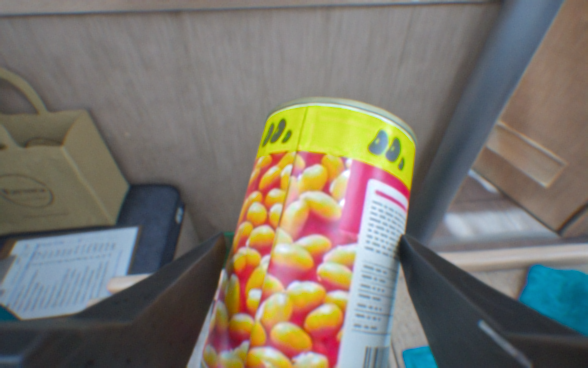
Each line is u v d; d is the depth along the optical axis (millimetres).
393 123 122
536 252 393
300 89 730
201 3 580
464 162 782
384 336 109
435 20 639
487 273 396
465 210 1398
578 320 328
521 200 1390
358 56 683
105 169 778
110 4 571
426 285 98
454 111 806
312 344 95
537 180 1293
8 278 677
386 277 111
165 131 788
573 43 1053
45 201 716
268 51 661
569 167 1175
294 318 97
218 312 115
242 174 915
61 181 679
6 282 670
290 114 126
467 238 1286
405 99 770
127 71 671
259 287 104
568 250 394
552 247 398
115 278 377
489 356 71
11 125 711
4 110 716
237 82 707
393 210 116
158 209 823
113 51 639
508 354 65
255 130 805
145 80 688
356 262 104
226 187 949
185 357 97
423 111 799
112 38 621
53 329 52
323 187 109
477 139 730
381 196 113
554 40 1100
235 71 688
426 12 627
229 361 100
